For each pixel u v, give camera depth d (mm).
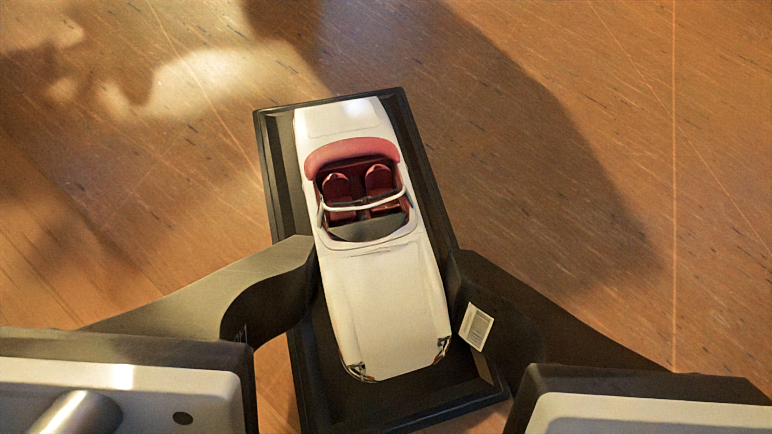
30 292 127
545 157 167
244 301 88
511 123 173
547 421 52
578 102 182
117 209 140
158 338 57
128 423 51
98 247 135
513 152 166
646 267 150
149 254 135
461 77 181
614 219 157
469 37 193
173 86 165
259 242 140
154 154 151
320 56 179
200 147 154
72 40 170
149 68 167
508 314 96
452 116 171
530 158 166
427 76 180
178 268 134
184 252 136
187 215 142
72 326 124
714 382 61
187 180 147
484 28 196
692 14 216
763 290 150
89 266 132
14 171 144
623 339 137
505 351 98
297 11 189
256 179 150
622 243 153
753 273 153
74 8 177
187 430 51
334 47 182
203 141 155
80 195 141
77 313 126
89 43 170
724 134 181
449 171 160
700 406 55
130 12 179
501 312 98
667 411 54
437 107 173
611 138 174
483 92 179
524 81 184
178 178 147
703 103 189
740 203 166
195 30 179
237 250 138
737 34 212
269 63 174
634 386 58
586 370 60
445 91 177
